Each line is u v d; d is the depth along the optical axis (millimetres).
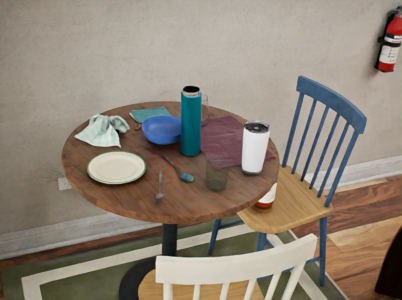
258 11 2276
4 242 2371
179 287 1707
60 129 2201
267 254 1242
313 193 2209
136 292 2235
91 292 2255
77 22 1995
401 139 3101
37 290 2247
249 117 2564
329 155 2930
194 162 1823
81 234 2519
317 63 2554
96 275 2342
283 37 2397
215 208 1604
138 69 2197
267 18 2312
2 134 2112
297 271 1350
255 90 2493
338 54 2576
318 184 3001
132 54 2151
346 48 2575
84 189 1649
